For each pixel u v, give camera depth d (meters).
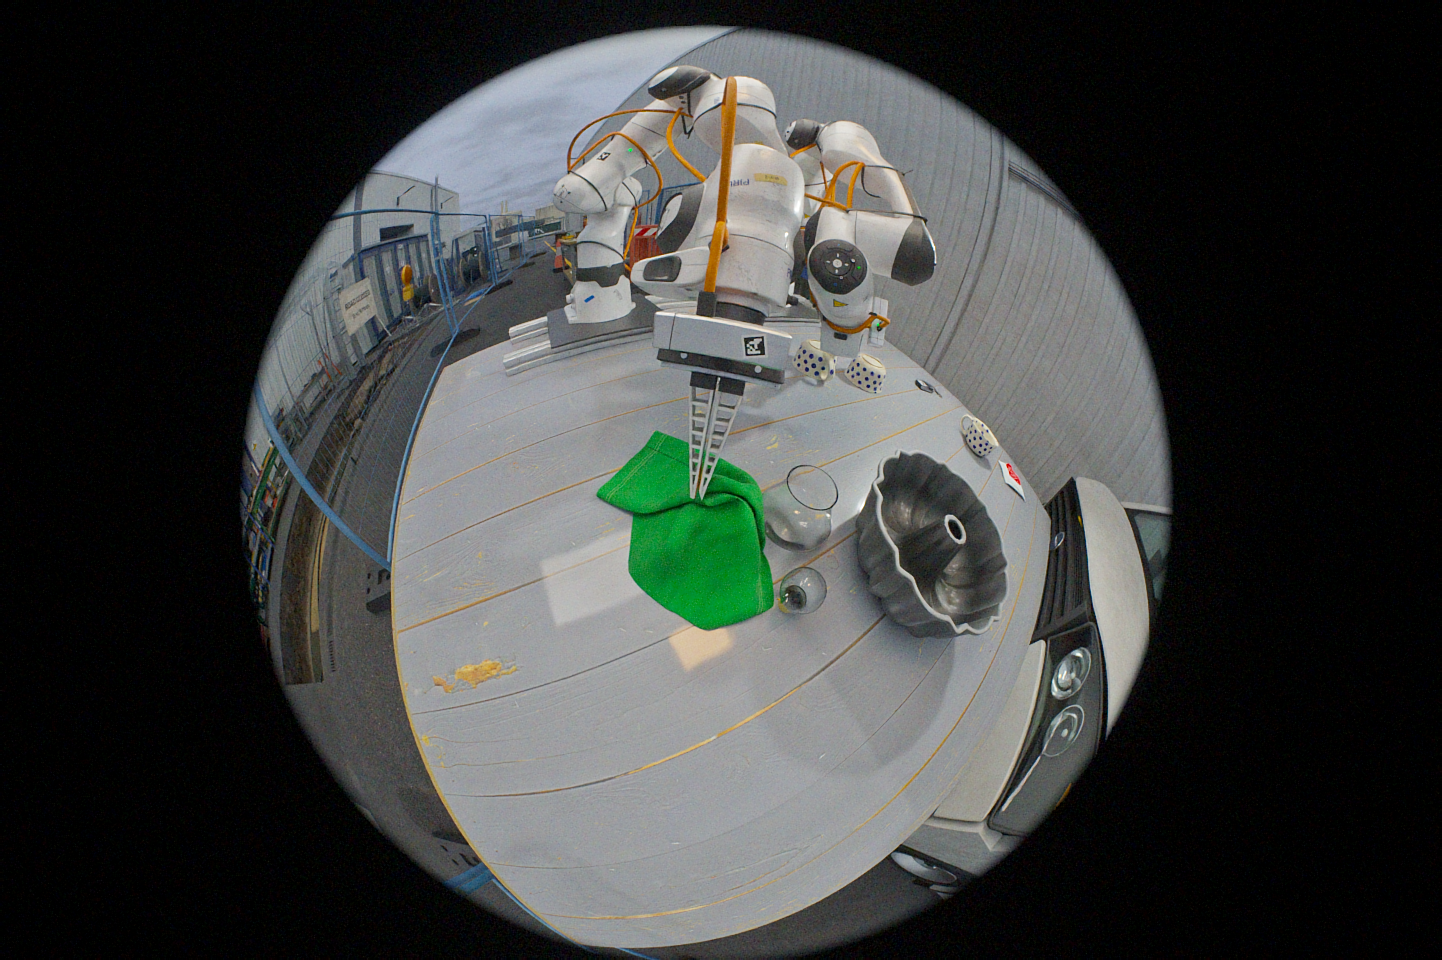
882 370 0.567
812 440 0.461
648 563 0.281
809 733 0.213
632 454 0.402
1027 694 0.216
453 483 0.337
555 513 0.333
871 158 0.154
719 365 0.221
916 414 0.588
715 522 0.283
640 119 0.170
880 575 0.261
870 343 0.398
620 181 0.308
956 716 0.200
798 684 0.246
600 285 0.514
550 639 0.247
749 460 0.417
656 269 0.180
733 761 0.195
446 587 0.249
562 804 0.139
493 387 0.484
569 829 0.119
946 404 0.681
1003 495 0.470
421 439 0.383
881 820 0.127
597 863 0.093
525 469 0.368
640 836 0.130
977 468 0.509
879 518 0.256
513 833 0.089
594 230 0.411
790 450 0.440
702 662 0.255
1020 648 0.242
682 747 0.201
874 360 0.591
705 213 0.164
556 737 0.187
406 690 0.151
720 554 0.288
